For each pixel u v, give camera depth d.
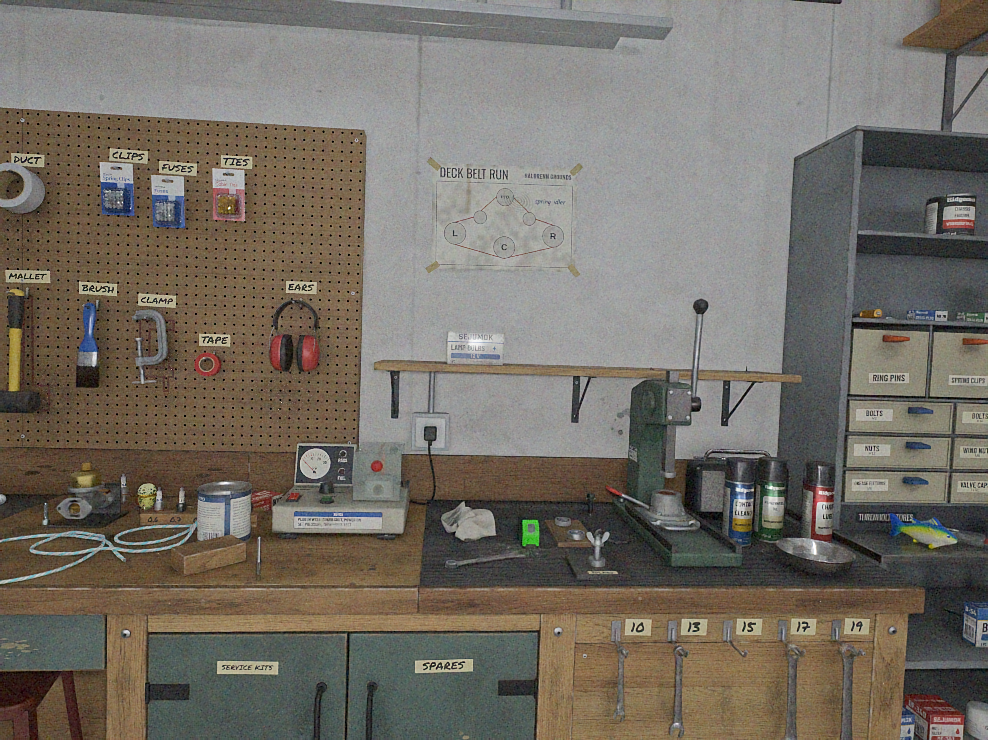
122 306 1.585
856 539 1.467
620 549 1.338
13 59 1.586
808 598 1.147
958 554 1.380
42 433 1.585
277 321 1.569
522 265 1.712
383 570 1.167
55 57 1.593
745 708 1.178
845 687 1.144
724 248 1.760
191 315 1.600
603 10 1.700
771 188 1.763
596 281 1.735
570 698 1.146
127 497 1.617
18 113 1.543
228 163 1.588
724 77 1.736
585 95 1.707
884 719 1.199
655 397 1.461
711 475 1.566
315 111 1.652
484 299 1.713
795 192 1.743
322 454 1.557
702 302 1.450
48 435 1.586
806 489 1.405
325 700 1.109
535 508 1.649
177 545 1.255
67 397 1.585
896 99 1.779
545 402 1.741
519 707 1.139
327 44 1.646
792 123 1.758
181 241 1.589
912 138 1.540
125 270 1.581
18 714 1.183
